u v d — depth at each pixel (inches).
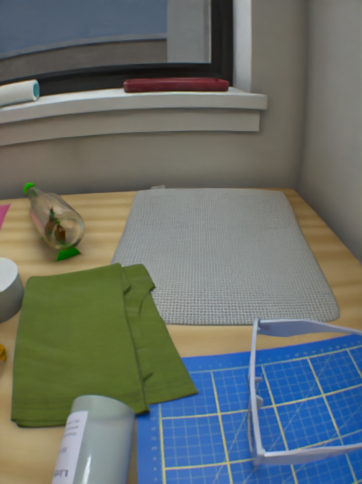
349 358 11.69
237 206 23.55
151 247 19.65
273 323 11.99
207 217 22.75
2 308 13.68
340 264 17.82
